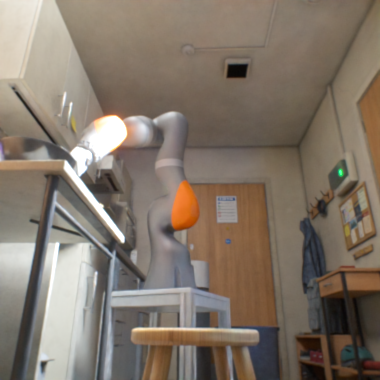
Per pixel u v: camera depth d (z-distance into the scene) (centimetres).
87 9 235.1
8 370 102.7
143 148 407.0
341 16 237.9
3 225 96.7
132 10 235.5
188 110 338.6
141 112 342.6
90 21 244.1
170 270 134.8
